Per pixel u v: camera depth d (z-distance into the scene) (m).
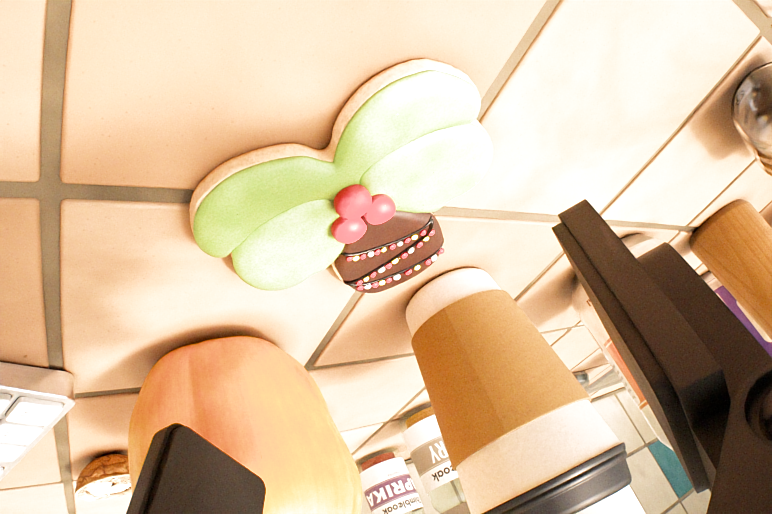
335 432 0.170
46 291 0.137
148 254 0.140
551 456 0.157
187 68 0.101
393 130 0.124
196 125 0.113
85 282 0.139
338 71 0.116
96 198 0.120
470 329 0.192
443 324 0.199
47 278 0.134
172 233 0.137
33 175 0.105
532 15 0.122
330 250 0.155
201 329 0.181
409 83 0.116
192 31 0.095
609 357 0.256
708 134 0.208
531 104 0.150
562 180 0.192
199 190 0.125
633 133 0.184
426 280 0.215
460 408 0.181
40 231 0.120
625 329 0.056
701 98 0.183
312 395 0.172
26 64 0.086
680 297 0.061
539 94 0.147
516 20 0.122
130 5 0.086
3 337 0.143
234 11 0.095
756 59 0.175
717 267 0.295
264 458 0.142
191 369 0.164
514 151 0.166
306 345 0.222
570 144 0.174
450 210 0.182
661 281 0.065
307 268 0.158
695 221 0.291
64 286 0.137
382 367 0.277
